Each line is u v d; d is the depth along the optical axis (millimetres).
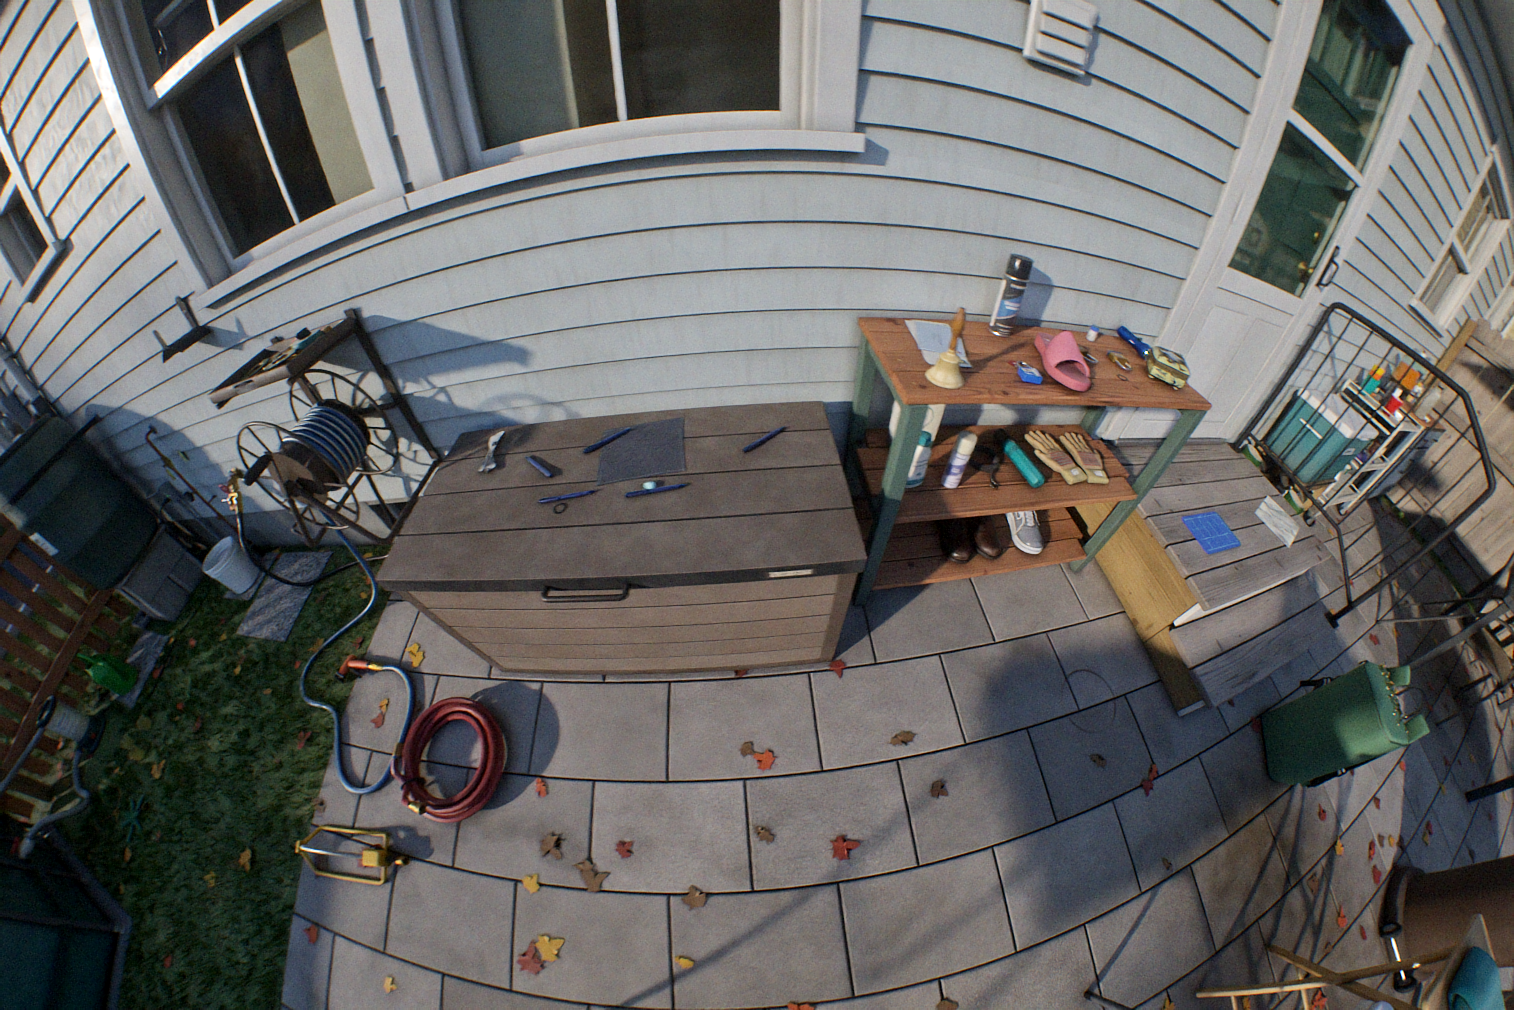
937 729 1086
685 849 858
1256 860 613
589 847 837
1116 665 1174
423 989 467
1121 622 1289
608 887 769
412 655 1154
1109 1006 430
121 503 716
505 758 973
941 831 883
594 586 774
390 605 1285
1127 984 499
